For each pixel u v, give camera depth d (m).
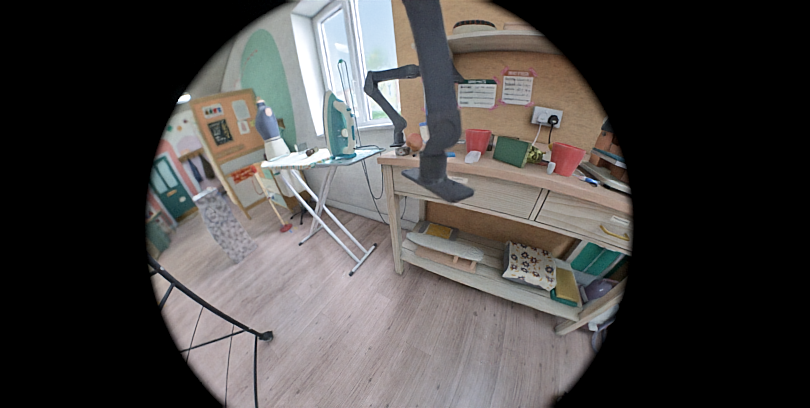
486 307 0.845
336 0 0.675
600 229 0.286
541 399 0.378
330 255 1.369
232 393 0.464
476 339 0.708
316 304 0.983
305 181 2.155
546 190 0.355
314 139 1.535
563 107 0.435
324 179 0.849
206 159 3.112
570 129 0.466
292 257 1.385
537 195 0.378
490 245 0.987
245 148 1.825
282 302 0.996
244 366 0.605
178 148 2.327
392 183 0.675
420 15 0.134
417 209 1.349
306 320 0.887
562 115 0.458
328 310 0.945
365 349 0.741
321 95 1.331
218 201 1.103
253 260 1.383
